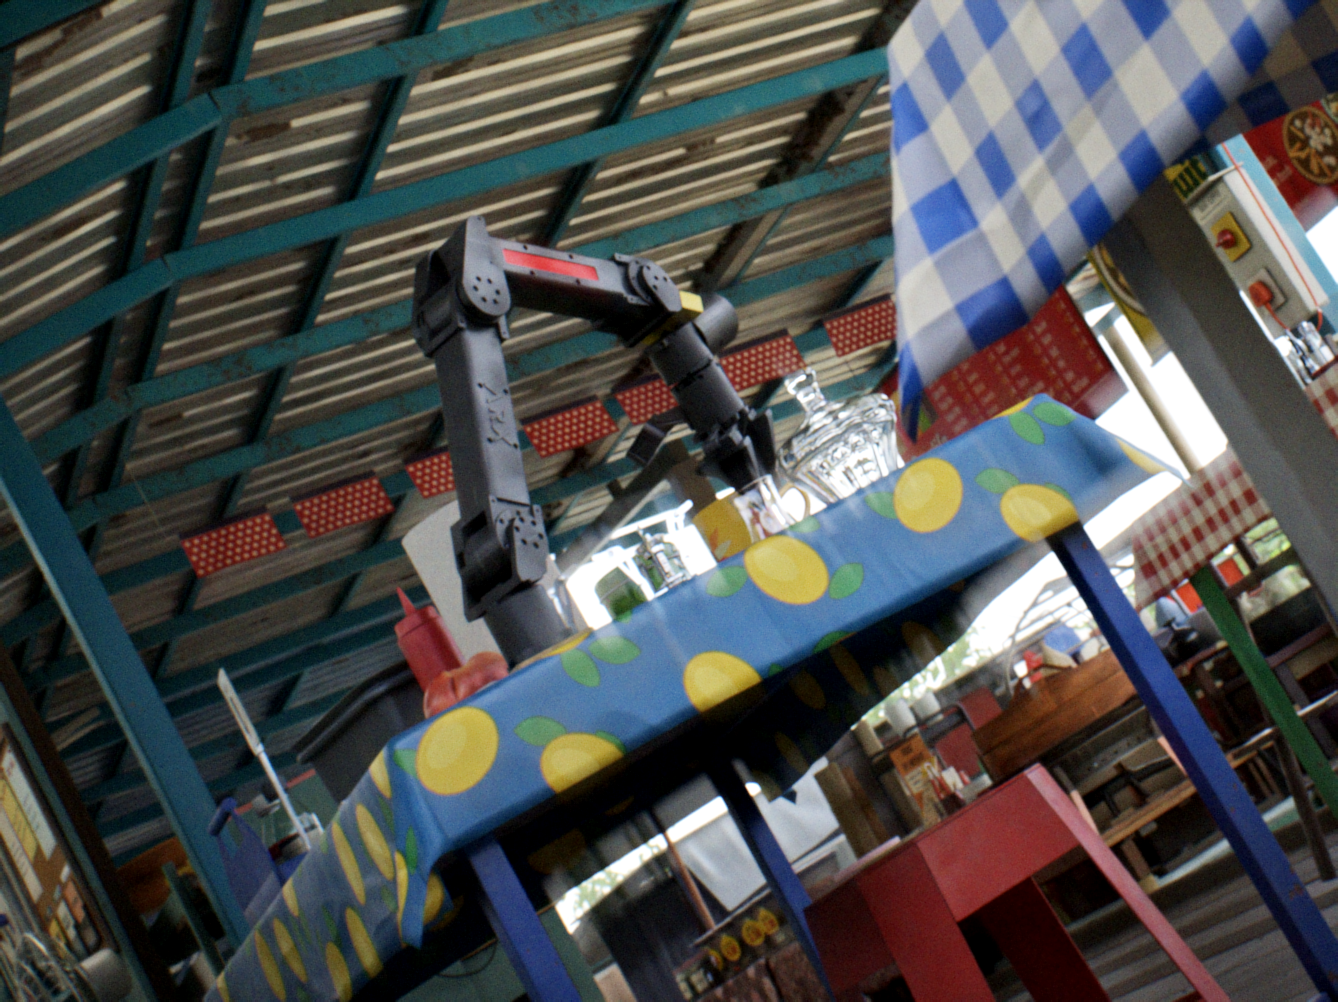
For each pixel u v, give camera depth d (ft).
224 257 26.641
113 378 29.583
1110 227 3.827
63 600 20.090
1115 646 8.839
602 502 45.307
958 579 8.535
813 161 32.707
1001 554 8.615
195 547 31.222
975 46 3.990
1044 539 8.958
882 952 8.935
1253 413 3.943
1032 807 9.121
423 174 28.003
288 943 9.616
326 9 23.470
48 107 22.145
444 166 28.074
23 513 20.196
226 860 11.102
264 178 26.297
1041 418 8.892
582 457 41.549
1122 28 3.680
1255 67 3.452
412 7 24.219
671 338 9.615
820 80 29.532
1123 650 8.808
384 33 24.418
